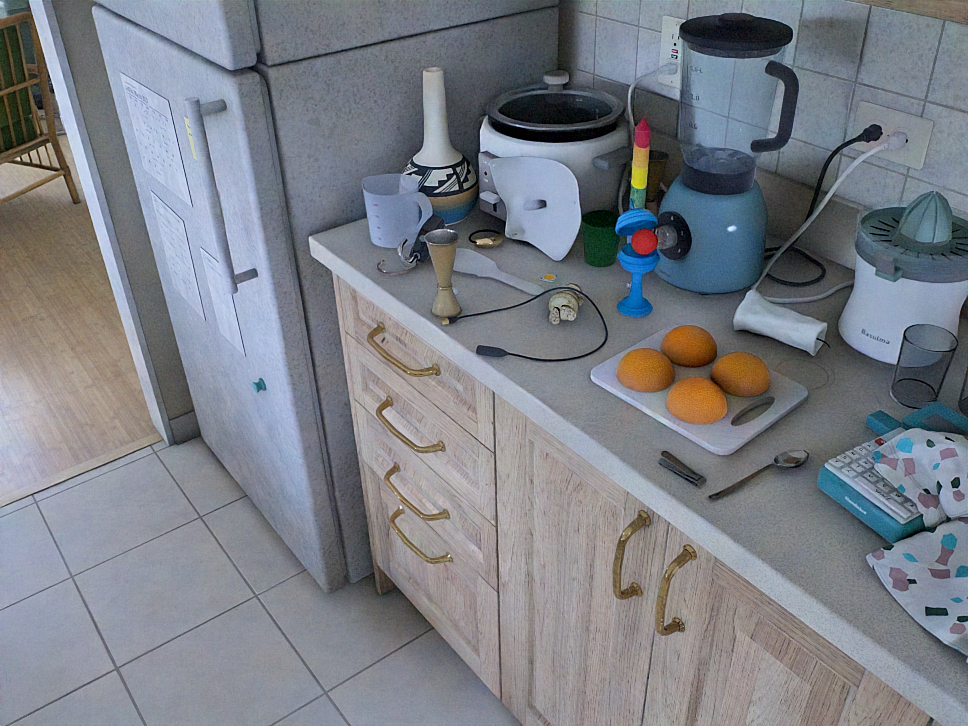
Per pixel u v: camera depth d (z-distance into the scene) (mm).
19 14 3399
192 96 1487
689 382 1055
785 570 864
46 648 1926
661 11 1488
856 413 1064
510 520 1359
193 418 2492
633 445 1028
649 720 1238
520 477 1283
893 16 1173
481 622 1602
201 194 1643
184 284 1979
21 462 2457
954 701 738
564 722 1475
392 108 1519
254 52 1329
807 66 1305
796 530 908
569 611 1315
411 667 1865
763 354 1174
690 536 952
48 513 2283
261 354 1703
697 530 938
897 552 856
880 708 860
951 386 1103
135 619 1989
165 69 1551
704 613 1040
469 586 1586
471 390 1319
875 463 928
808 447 1015
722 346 1177
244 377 1862
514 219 1434
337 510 1892
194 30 1369
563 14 1691
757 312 1180
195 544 2179
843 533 902
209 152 1395
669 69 1489
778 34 1121
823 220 1367
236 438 2120
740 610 993
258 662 1885
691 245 1263
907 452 911
